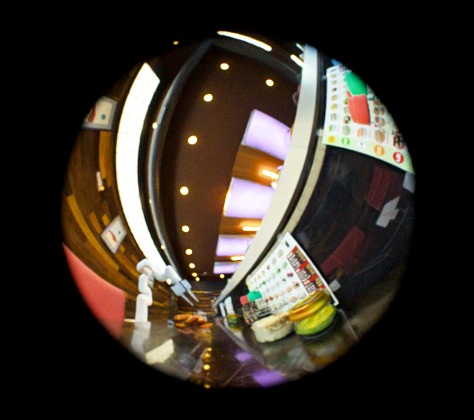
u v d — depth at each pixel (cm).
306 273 13.9
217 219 262.5
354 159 6.0
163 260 280.3
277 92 96.0
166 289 223.8
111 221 53.5
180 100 76.2
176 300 282.2
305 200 18.8
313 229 16.0
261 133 146.0
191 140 144.0
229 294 62.4
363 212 5.7
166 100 51.5
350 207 8.3
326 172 12.9
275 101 115.9
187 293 360.8
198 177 192.9
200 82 57.1
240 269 43.7
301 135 15.5
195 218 243.2
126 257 79.7
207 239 292.2
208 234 282.4
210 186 211.4
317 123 11.0
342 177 9.4
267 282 24.9
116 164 45.9
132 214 115.6
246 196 214.7
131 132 47.3
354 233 7.0
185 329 12.7
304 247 17.4
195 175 188.6
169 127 108.8
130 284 61.5
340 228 10.0
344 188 9.3
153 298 116.8
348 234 8.2
